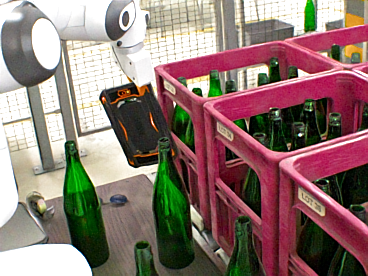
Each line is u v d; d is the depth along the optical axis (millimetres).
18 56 670
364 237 735
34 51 679
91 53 5127
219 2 3223
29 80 699
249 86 4021
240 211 1150
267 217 1012
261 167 984
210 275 1221
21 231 1209
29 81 701
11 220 1253
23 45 668
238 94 1214
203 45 5049
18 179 3036
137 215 1463
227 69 1525
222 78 3435
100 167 3086
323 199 815
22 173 3096
